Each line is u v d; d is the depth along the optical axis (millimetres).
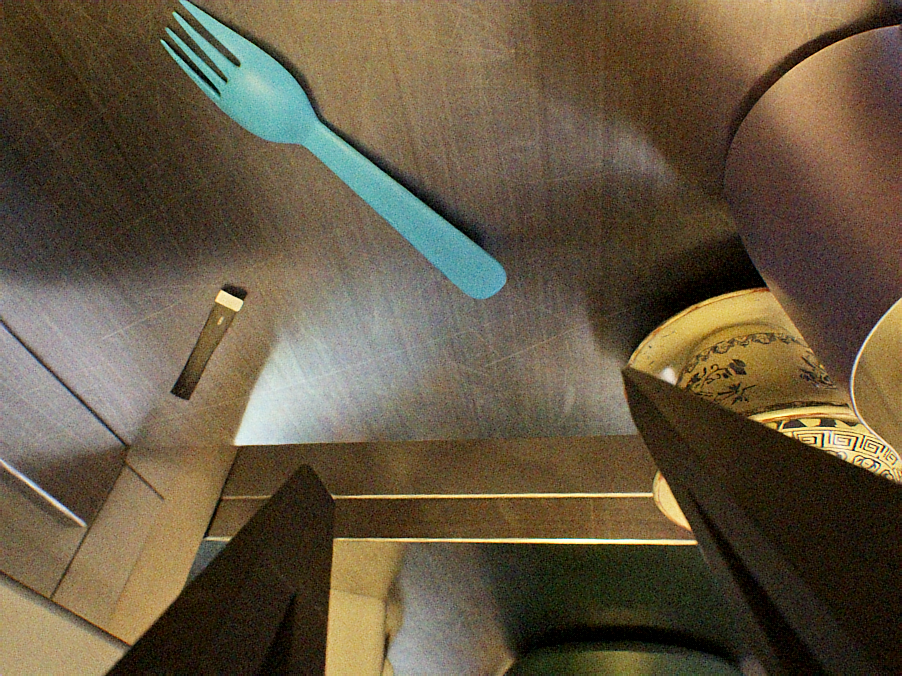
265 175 237
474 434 357
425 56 197
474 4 184
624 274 256
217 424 376
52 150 238
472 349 301
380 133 218
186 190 246
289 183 238
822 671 59
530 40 190
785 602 52
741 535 57
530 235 246
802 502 52
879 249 133
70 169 243
